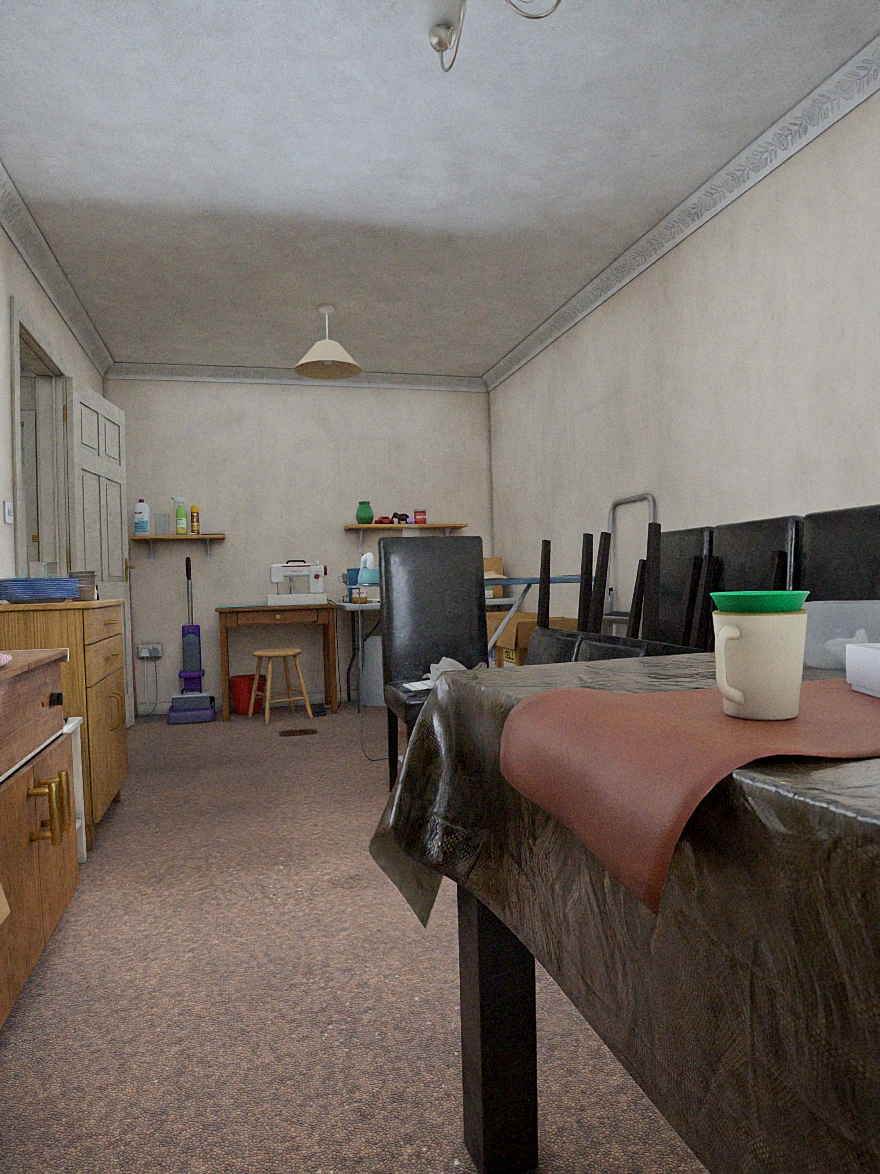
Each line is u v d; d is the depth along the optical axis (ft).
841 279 7.526
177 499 16.291
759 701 2.154
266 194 9.273
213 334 14.473
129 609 15.132
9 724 4.811
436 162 8.676
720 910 1.615
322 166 8.680
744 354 9.099
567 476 14.274
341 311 13.499
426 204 9.679
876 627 6.632
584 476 13.564
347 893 6.643
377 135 8.090
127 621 14.985
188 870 7.254
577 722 2.220
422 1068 4.156
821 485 7.947
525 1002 3.342
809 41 6.626
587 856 2.165
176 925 6.044
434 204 9.685
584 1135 3.580
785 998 1.433
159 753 12.522
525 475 16.385
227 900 6.533
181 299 12.619
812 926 1.368
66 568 12.442
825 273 7.736
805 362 8.096
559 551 14.755
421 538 9.915
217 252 10.871
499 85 7.282
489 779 2.940
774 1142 1.470
